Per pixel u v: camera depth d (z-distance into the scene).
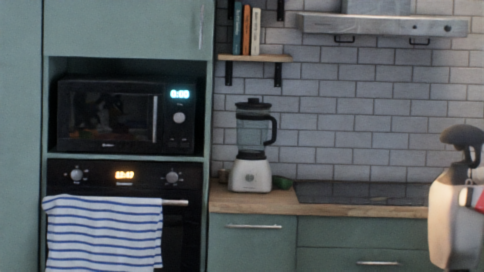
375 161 5.213
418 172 5.223
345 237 4.642
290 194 4.846
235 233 4.630
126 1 4.507
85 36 4.520
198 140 5.121
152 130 4.575
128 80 4.630
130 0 4.507
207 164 4.613
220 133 5.181
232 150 5.192
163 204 4.543
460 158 5.220
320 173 5.214
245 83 5.157
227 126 5.178
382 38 5.146
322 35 5.138
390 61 5.159
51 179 4.580
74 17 4.510
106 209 4.540
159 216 4.542
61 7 4.504
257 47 4.951
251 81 5.156
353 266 4.657
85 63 5.119
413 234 4.647
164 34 4.526
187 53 4.538
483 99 5.190
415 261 4.661
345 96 5.174
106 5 4.507
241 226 4.582
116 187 4.634
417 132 5.203
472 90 5.184
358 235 4.642
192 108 4.568
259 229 4.630
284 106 5.173
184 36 4.529
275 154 5.198
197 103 5.153
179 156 4.615
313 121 5.184
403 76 5.169
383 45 5.150
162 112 4.568
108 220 4.548
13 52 4.521
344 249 4.648
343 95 5.173
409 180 5.227
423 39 5.151
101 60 5.119
